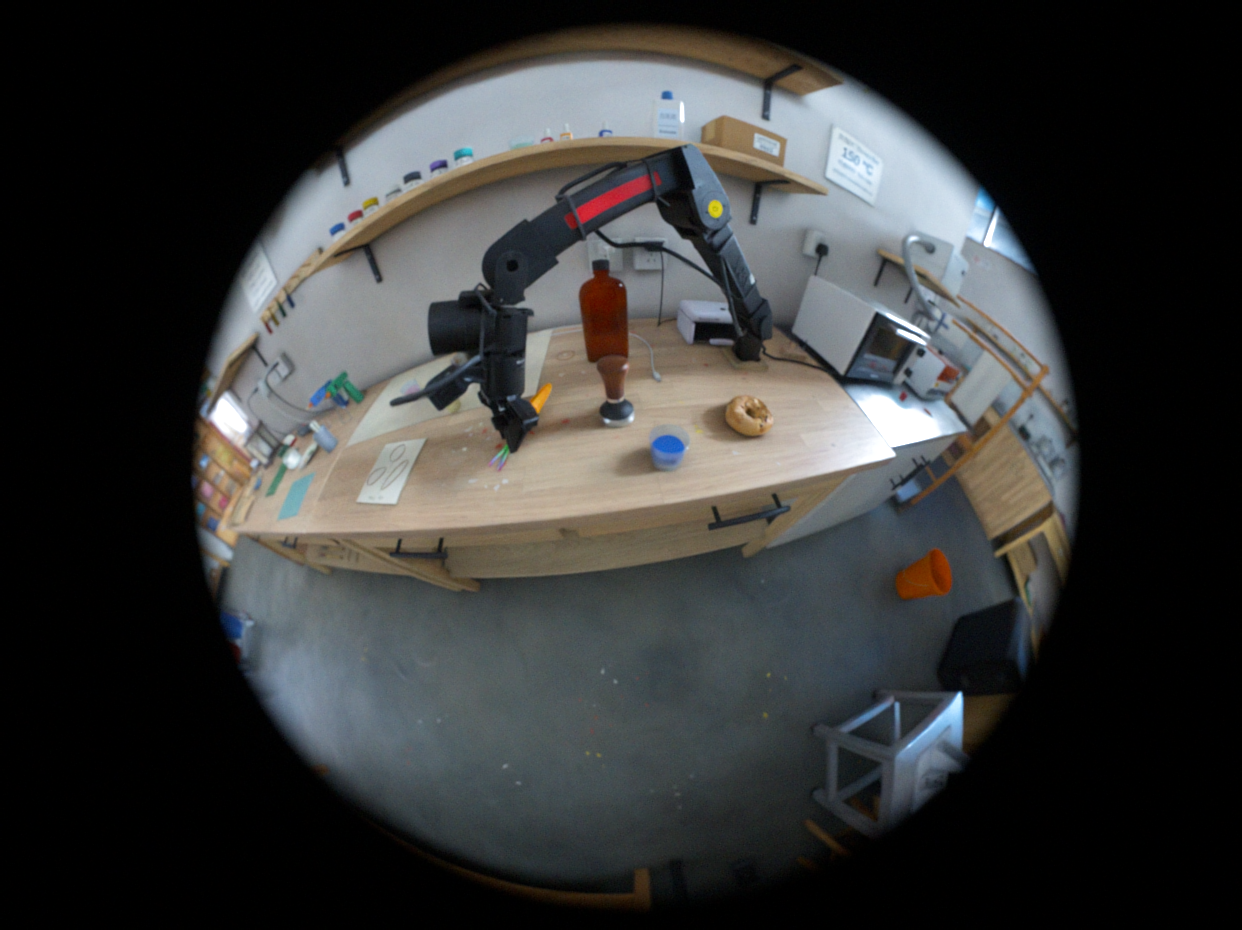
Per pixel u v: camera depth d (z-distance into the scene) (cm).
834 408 42.1
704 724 59.9
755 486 31.1
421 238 30.8
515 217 36.0
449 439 37.3
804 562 97.1
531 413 28.3
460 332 18.8
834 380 49.9
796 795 30.0
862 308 35.4
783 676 67.8
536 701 64.9
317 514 26.0
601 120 19.3
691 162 13.1
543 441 36.2
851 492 59.2
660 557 80.0
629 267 53.1
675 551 81.2
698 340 54.3
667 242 45.8
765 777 40.2
